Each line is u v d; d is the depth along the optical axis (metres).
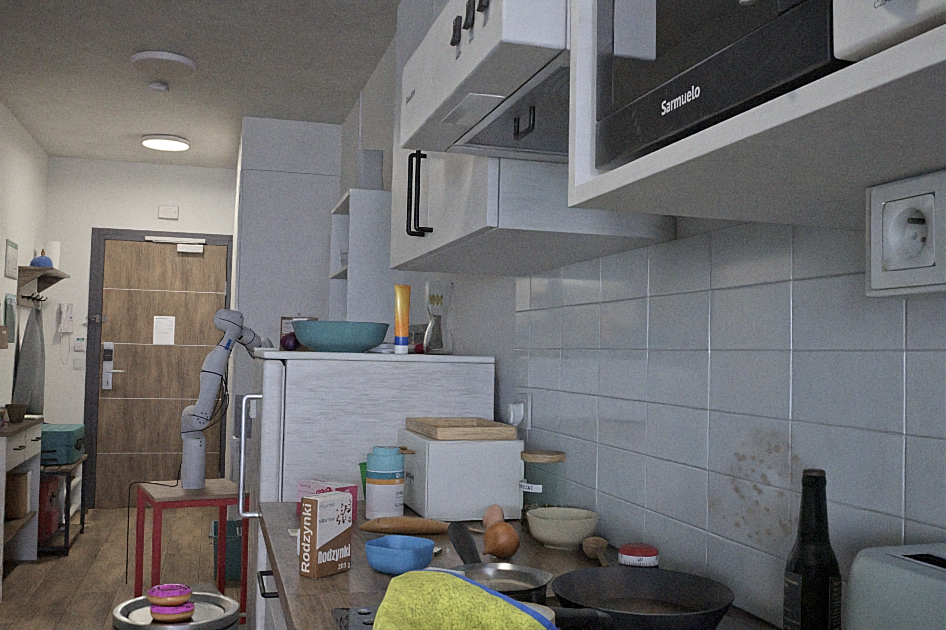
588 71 0.870
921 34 0.473
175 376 6.906
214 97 5.061
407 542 1.485
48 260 6.015
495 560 1.522
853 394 1.039
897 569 0.729
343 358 2.129
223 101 5.141
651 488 1.511
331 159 5.599
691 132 0.697
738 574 1.251
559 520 1.590
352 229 3.546
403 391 2.165
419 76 1.228
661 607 1.218
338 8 3.699
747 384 1.249
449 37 1.072
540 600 1.076
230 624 2.146
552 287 1.992
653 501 1.502
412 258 1.897
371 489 1.859
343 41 4.098
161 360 6.882
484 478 1.873
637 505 1.561
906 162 0.638
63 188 6.741
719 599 1.181
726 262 1.313
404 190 2.006
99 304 6.772
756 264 1.239
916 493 0.938
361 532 1.730
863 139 0.576
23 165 5.879
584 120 0.866
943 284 0.648
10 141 5.483
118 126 5.772
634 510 1.568
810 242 1.126
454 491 1.854
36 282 6.469
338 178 5.607
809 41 0.539
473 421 2.163
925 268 0.656
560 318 1.939
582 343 1.818
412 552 1.387
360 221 3.556
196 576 4.815
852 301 1.047
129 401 6.804
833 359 1.076
